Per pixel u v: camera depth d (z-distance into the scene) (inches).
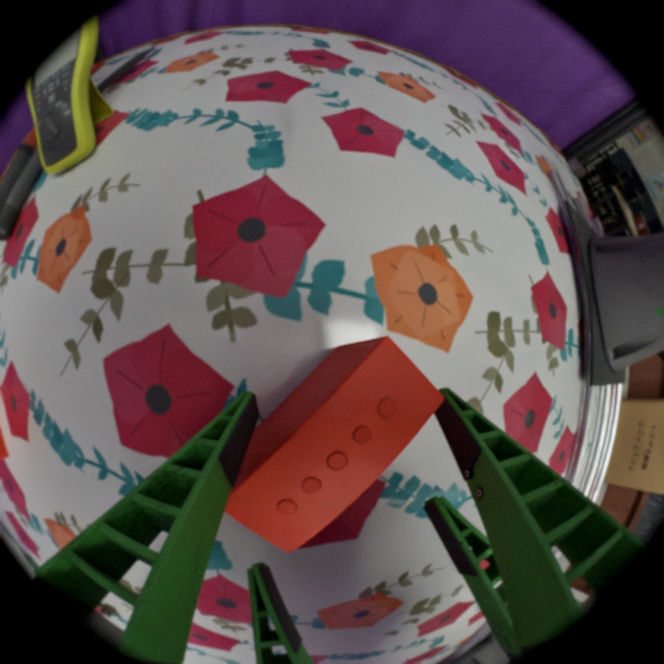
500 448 2.27
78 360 4.59
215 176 6.01
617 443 14.12
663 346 3.88
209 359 5.44
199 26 6.58
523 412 7.01
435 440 6.21
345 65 8.02
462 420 2.70
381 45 9.48
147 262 5.38
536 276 8.01
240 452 2.79
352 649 4.24
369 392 2.97
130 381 4.93
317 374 4.89
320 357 5.93
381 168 7.06
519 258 7.87
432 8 5.04
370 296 6.36
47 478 3.42
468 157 8.22
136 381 4.97
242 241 5.93
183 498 2.10
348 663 3.85
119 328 5.02
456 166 7.89
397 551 5.54
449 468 6.19
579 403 8.05
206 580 4.28
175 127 5.95
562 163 12.22
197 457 2.43
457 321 6.79
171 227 5.61
